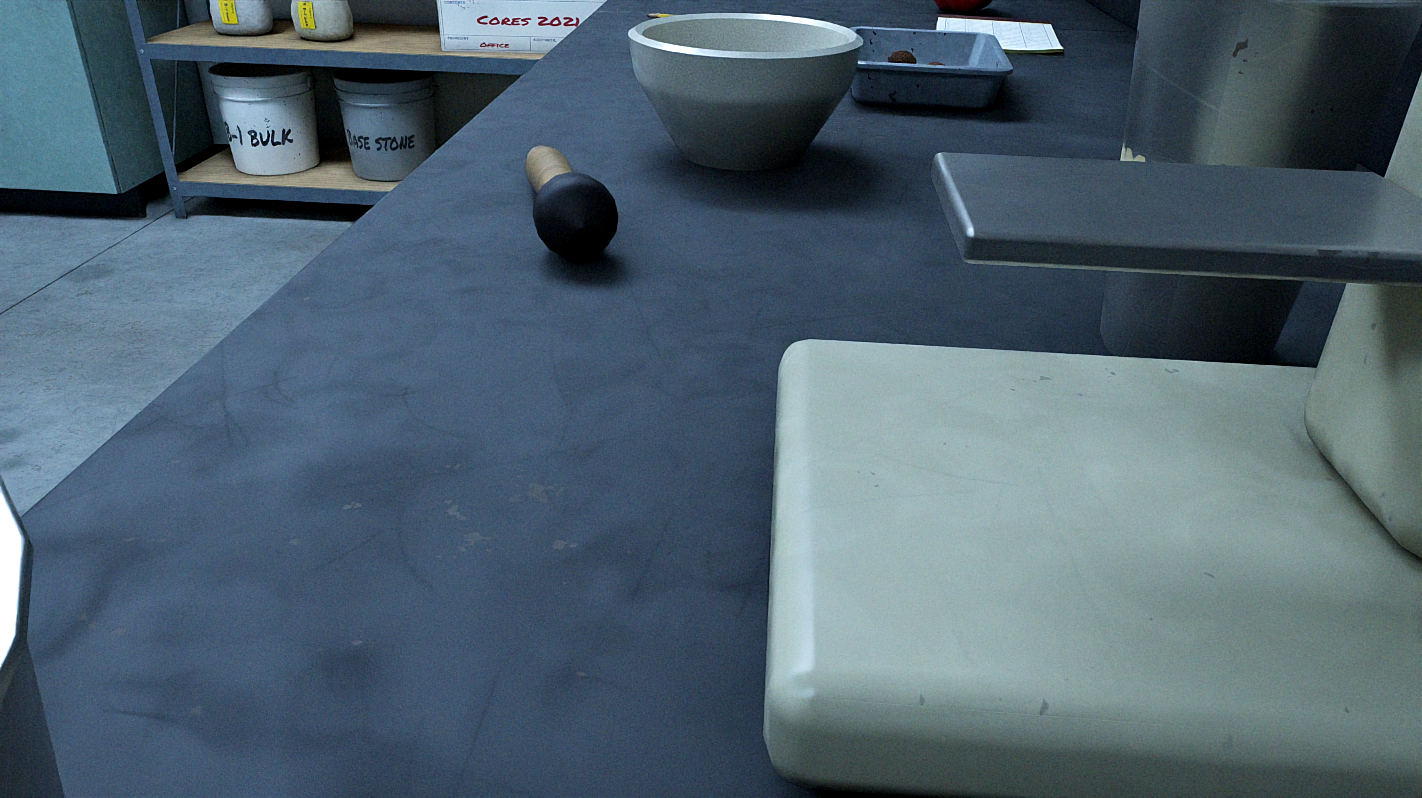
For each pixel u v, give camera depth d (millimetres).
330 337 423
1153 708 202
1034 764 204
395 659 262
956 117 780
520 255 508
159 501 319
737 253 518
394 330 430
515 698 251
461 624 274
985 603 226
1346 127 348
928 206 592
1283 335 448
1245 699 203
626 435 361
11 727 63
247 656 261
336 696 250
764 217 568
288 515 314
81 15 2798
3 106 2898
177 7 3076
